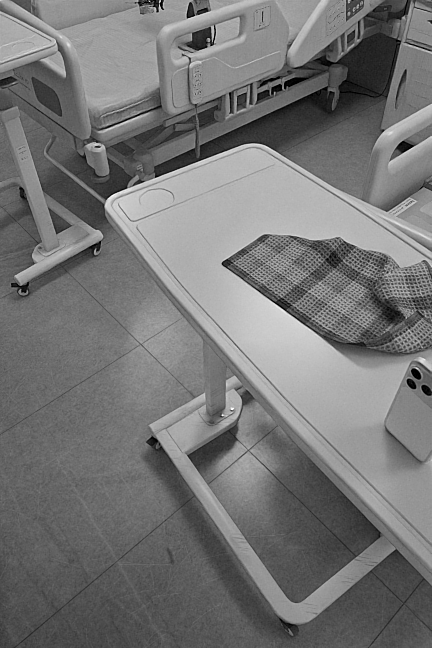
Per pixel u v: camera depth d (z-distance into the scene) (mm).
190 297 832
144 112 2069
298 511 1527
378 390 704
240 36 2091
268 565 1428
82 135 1919
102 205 2564
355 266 861
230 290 838
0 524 1517
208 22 1928
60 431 1720
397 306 768
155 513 1531
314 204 990
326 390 706
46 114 2077
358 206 980
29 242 2382
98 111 1931
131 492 1575
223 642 1308
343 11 2389
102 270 2246
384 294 789
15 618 1352
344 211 974
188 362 1903
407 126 1384
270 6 2082
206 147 2916
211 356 1391
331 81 2954
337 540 1470
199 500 1455
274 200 1001
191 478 1492
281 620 1285
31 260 2298
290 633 1296
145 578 1411
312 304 810
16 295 2152
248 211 979
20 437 1708
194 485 1478
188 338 1980
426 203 1510
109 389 1829
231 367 750
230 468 1621
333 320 784
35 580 1413
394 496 605
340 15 2391
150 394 1812
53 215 2517
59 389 1833
